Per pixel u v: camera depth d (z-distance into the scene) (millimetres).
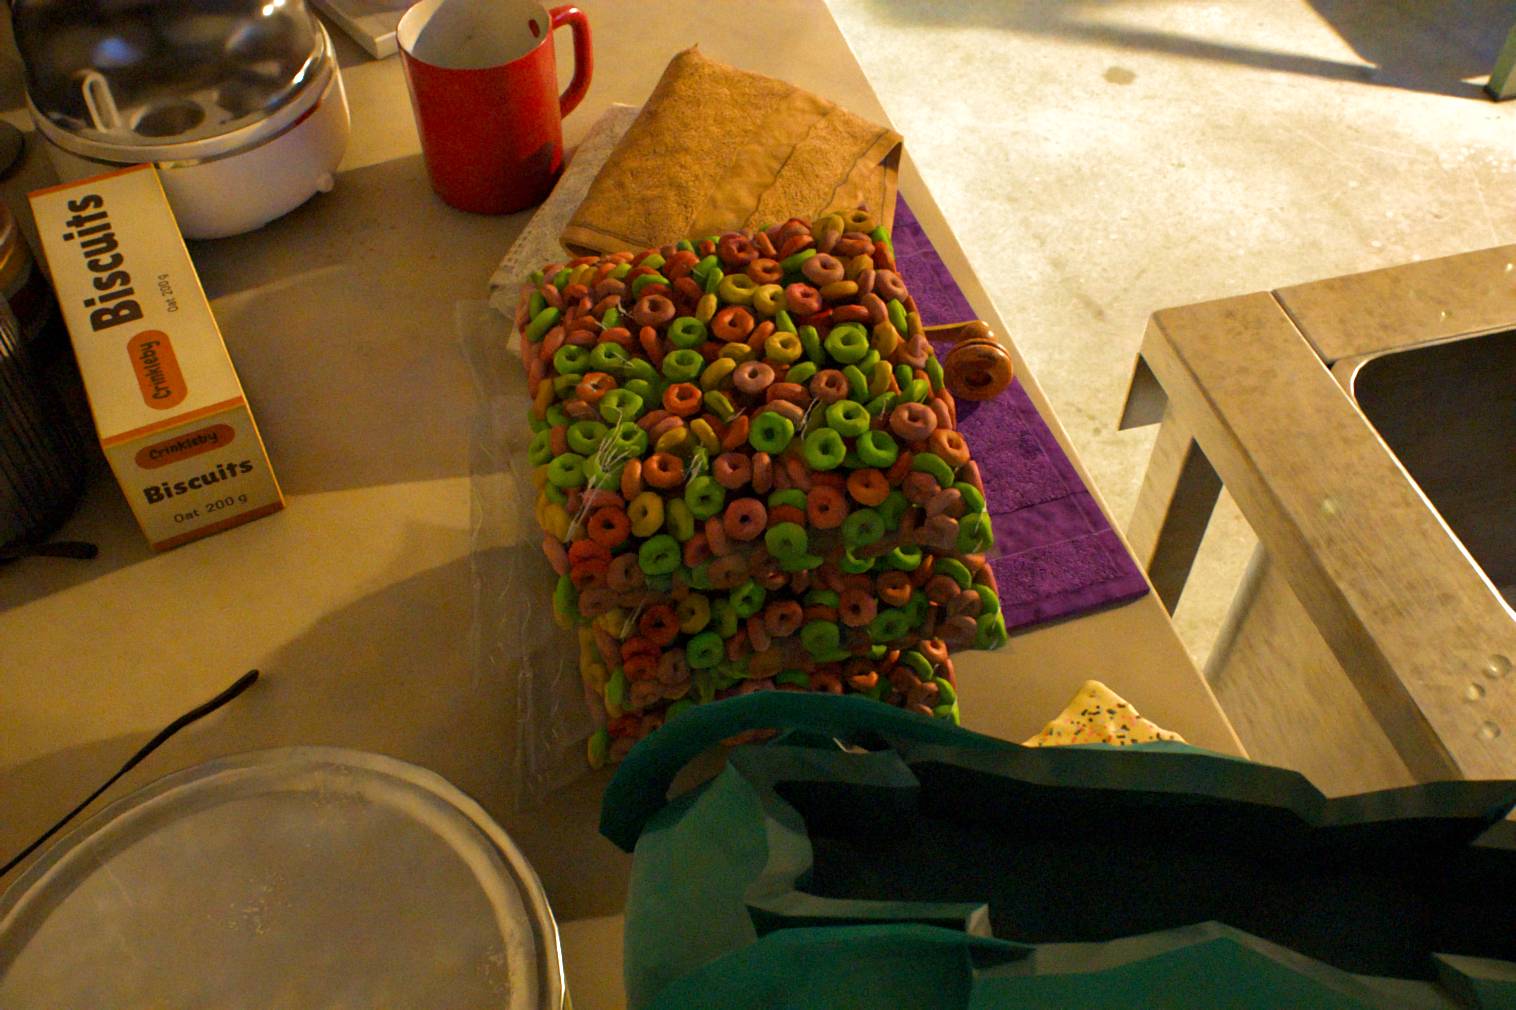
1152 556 854
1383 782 745
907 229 803
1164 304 2118
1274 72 2510
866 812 311
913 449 474
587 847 562
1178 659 621
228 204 764
